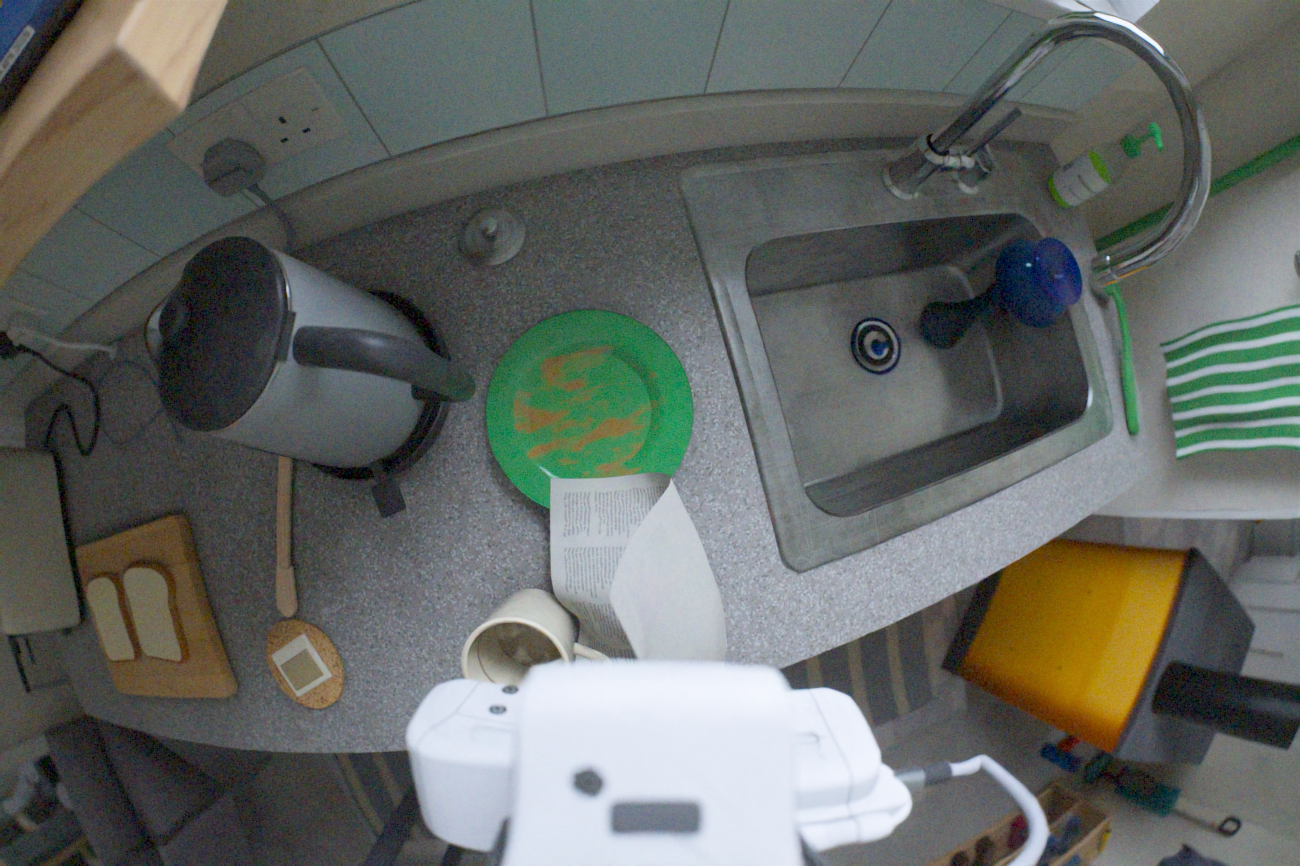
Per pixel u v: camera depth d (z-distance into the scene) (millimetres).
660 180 476
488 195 454
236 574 374
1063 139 591
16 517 211
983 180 491
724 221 475
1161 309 607
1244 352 401
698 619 331
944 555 461
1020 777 1339
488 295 442
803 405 640
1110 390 520
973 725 1347
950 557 461
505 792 134
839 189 497
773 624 433
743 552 438
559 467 424
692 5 299
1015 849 1204
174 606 332
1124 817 1005
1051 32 235
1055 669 934
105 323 335
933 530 462
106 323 336
